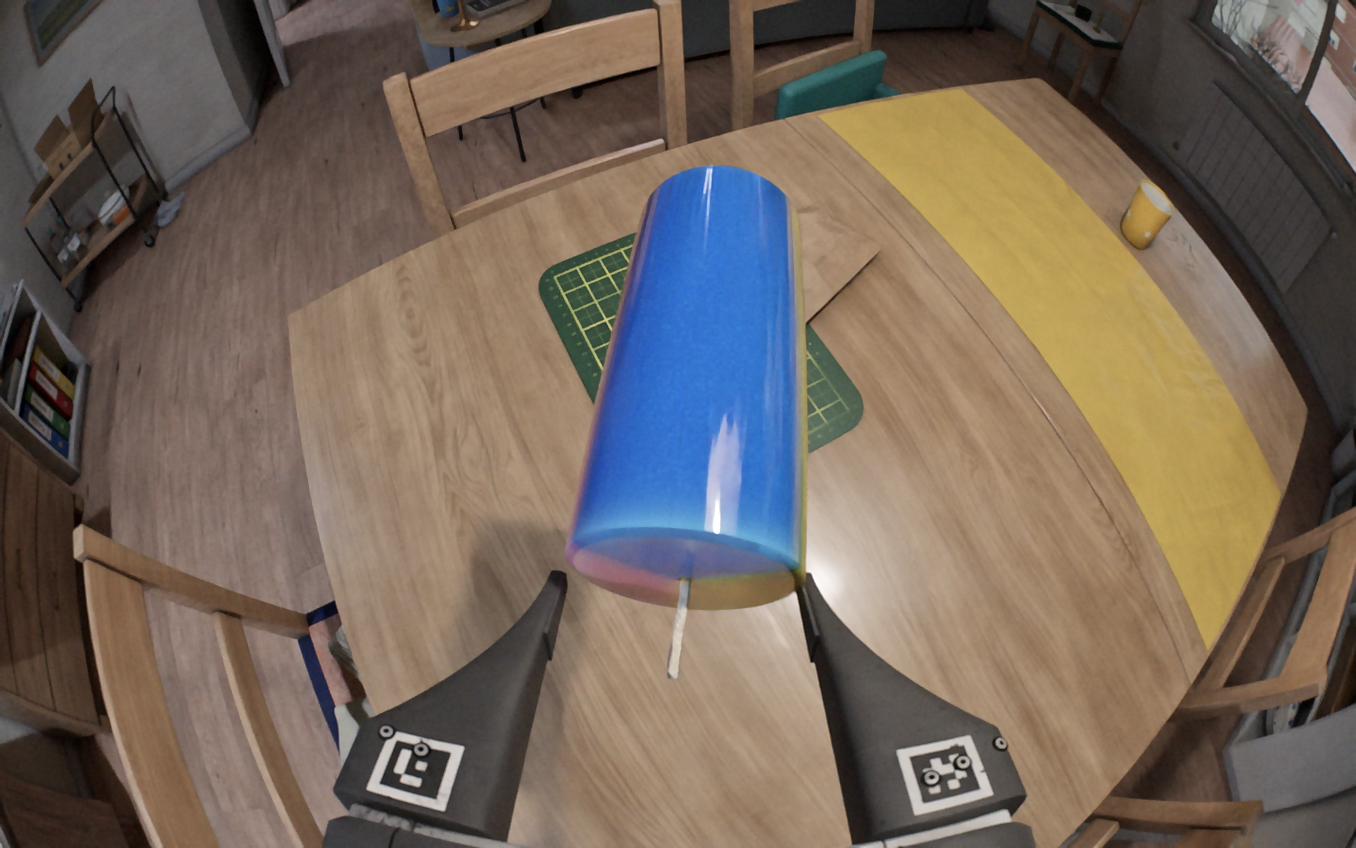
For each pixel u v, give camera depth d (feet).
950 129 2.542
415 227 5.533
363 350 1.844
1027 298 2.001
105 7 2.891
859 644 0.450
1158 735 2.959
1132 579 1.444
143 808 0.579
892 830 0.267
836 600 1.475
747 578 0.526
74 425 3.978
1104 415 1.751
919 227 2.161
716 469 0.488
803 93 3.051
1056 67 8.315
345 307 1.939
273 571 3.729
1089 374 1.835
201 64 5.258
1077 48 7.600
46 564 2.538
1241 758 2.265
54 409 3.680
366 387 1.772
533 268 2.014
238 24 6.361
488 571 1.498
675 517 0.461
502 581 1.486
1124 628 1.363
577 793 1.206
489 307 1.930
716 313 0.586
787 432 0.548
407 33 8.158
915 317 1.937
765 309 0.610
